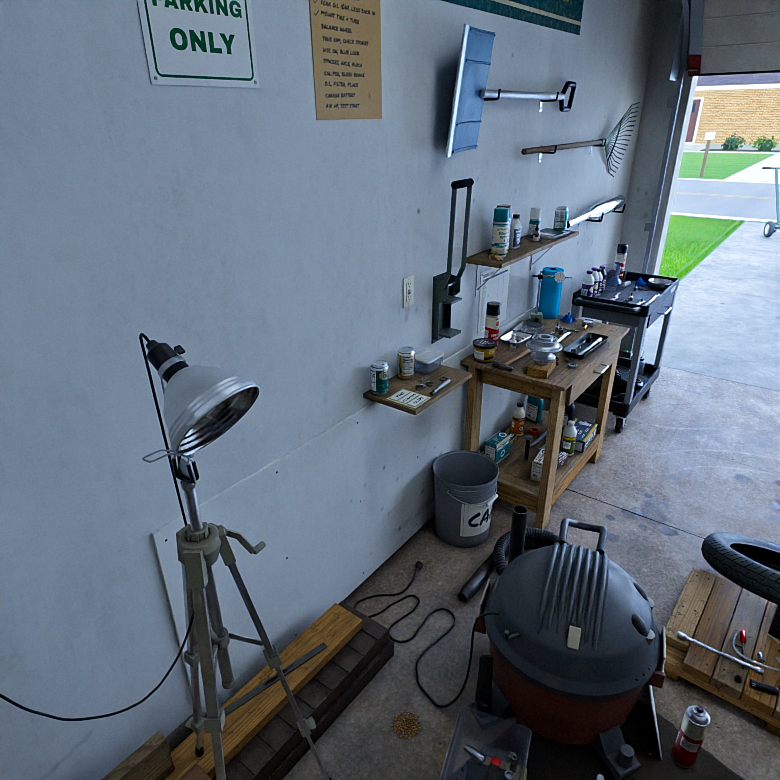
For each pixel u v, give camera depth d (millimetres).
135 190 1239
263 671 1890
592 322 3016
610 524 2800
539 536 2594
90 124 1132
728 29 3269
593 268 3399
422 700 1972
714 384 4216
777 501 2947
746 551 2558
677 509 2899
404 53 1815
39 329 1156
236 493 1708
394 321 2159
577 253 3578
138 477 1434
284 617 2067
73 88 1092
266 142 1480
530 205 2850
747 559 2113
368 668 2014
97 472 1340
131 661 1569
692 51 3461
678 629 2089
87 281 1207
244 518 1764
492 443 2890
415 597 2390
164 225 1314
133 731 1641
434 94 1994
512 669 1687
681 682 2021
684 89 3675
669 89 3724
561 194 3129
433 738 1851
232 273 1502
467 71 1993
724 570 2163
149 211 1276
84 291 1208
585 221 3544
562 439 2986
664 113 3788
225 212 1436
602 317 3425
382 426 2261
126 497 1421
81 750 1512
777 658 1964
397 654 2142
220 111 1352
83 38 1084
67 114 1095
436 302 2335
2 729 1317
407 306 2195
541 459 2769
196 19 1246
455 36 2004
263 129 1462
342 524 2214
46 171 1092
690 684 2014
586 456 3079
